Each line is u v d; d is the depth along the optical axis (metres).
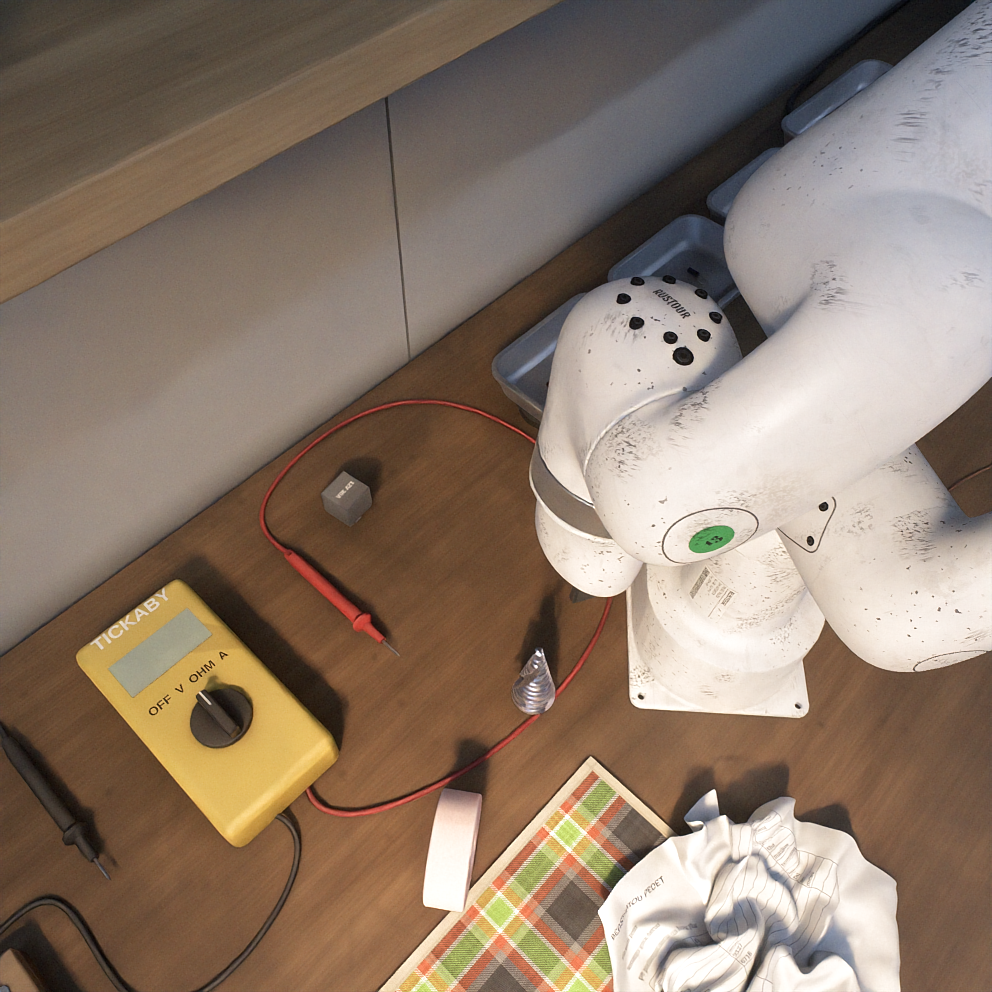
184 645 0.614
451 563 0.703
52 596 0.668
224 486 0.744
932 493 0.406
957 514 0.401
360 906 0.561
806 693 0.643
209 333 0.627
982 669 0.663
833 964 0.523
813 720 0.637
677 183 0.982
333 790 0.601
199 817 0.589
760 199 0.330
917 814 0.601
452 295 0.829
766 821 0.556
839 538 0.408
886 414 0.298
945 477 0.763
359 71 0.249
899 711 0.642
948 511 0.401
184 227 0.557
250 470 0.758
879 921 0.556
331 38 0.244
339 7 0.254
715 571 0.543
